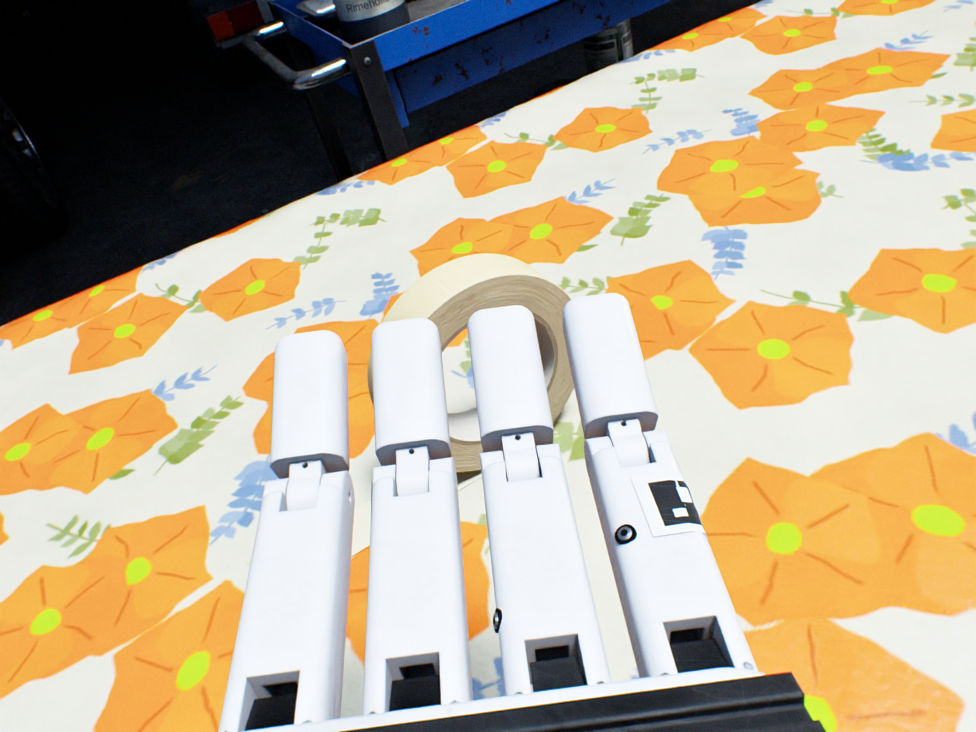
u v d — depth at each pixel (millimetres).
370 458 332
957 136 418
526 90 2817
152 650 281
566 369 303
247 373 404
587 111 549
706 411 307
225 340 434
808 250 372
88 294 504
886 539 246
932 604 227
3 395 443
